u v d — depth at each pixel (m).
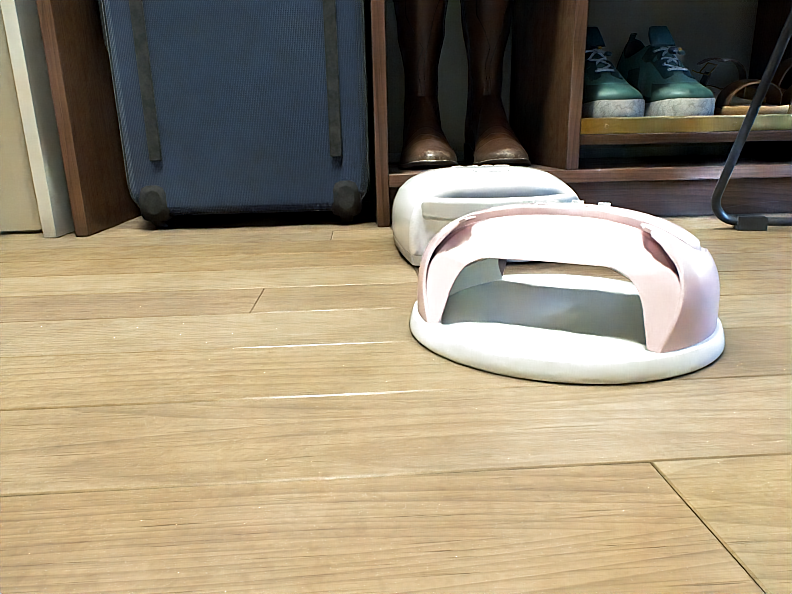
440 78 1.201
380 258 0.686
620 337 0.377
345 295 0.534
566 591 0.188
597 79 0.941
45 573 0.200
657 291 0.350
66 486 0.250
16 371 0.375
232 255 0.721
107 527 0.223
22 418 0.312
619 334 0.382
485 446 0.275
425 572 0.197
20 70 0.811
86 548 0.212
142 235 0.882
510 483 0.246
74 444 0.284
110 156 0.970
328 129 0.896
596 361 0.336
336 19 0.855
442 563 0.201
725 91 0.957
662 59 0.978
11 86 0.849
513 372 0.347
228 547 0.211
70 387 0.349
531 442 0.278
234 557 0.206
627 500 0.233
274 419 0.305
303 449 0.276
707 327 0.363
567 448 0.272
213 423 0.302
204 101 0.874
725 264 0.621
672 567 0.197
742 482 0.243
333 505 0.234
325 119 0.891
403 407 0.315
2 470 0.263
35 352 0.408
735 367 0.358
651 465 0.257
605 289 0.489
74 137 0.849
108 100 0.970
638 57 1.032
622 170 0.907
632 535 0.213
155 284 0.588
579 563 0.200
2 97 0.853
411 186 0.670
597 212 0.382
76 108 0.858
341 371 0.364
